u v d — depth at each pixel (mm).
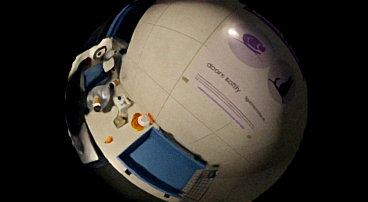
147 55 411
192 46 293
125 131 521
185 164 574
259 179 314
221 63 277
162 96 501
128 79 613
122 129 515
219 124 407
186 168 553
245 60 228
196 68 332
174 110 508
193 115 458
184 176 498
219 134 436
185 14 211
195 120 468
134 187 629
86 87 436
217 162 582
